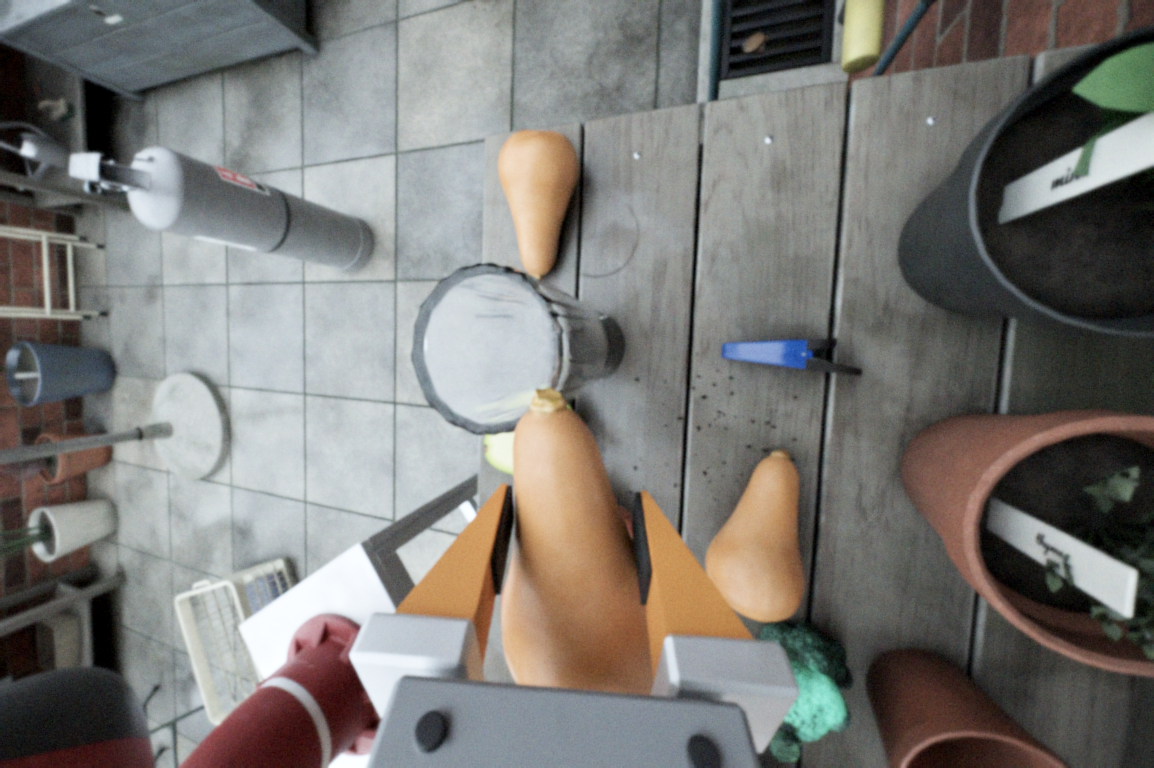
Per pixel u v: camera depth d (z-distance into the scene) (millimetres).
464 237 1386
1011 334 281
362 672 102
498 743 78
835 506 320
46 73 1885
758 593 278
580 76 1227
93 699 314
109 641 2245
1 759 262
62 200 1895
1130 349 261
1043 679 284
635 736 79
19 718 281
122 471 2120
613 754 76
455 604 114
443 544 1478
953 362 291
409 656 99
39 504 2080
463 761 76
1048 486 210
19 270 1980
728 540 304
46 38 1525
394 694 85
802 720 266
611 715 81
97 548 2236
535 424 143
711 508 351
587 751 77
